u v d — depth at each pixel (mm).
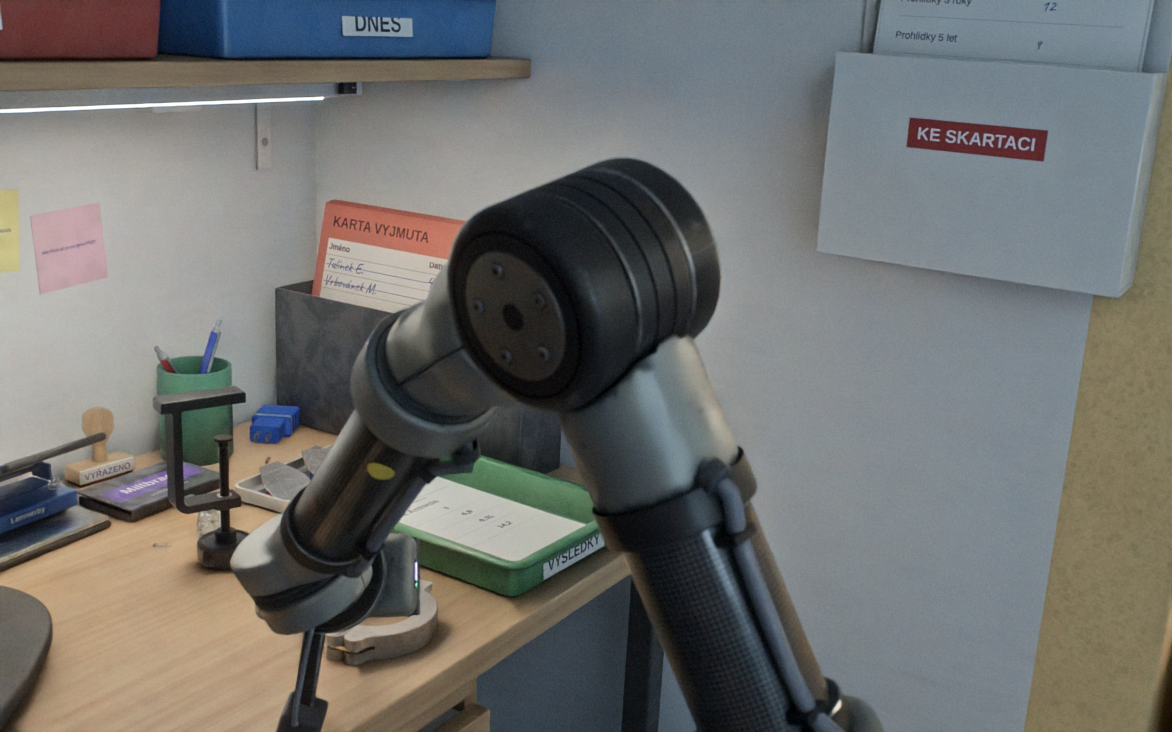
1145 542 1060
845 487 1195
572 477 1289
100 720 819
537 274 405
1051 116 973
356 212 1388
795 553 1236
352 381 523
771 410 1220
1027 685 1139
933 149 1024
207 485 1189
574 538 1055
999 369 1096
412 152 1389
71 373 1234
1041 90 973
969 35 1037
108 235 1241
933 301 1115
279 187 1424
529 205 410
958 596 1157
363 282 1381
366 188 1434
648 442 424
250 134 1374
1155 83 938
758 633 437
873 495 1181
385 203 1423
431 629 942
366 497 572
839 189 1073
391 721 861
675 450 425
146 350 1307
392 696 867
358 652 906
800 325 1186
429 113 1366
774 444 1225
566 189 421
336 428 1370
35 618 889
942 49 1049
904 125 1033
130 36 884
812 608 1238
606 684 1392
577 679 1412
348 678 886
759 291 1202
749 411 1233
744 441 1242
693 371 433
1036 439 1091
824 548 1219
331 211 1406
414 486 563
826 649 1239
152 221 1284
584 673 1405
